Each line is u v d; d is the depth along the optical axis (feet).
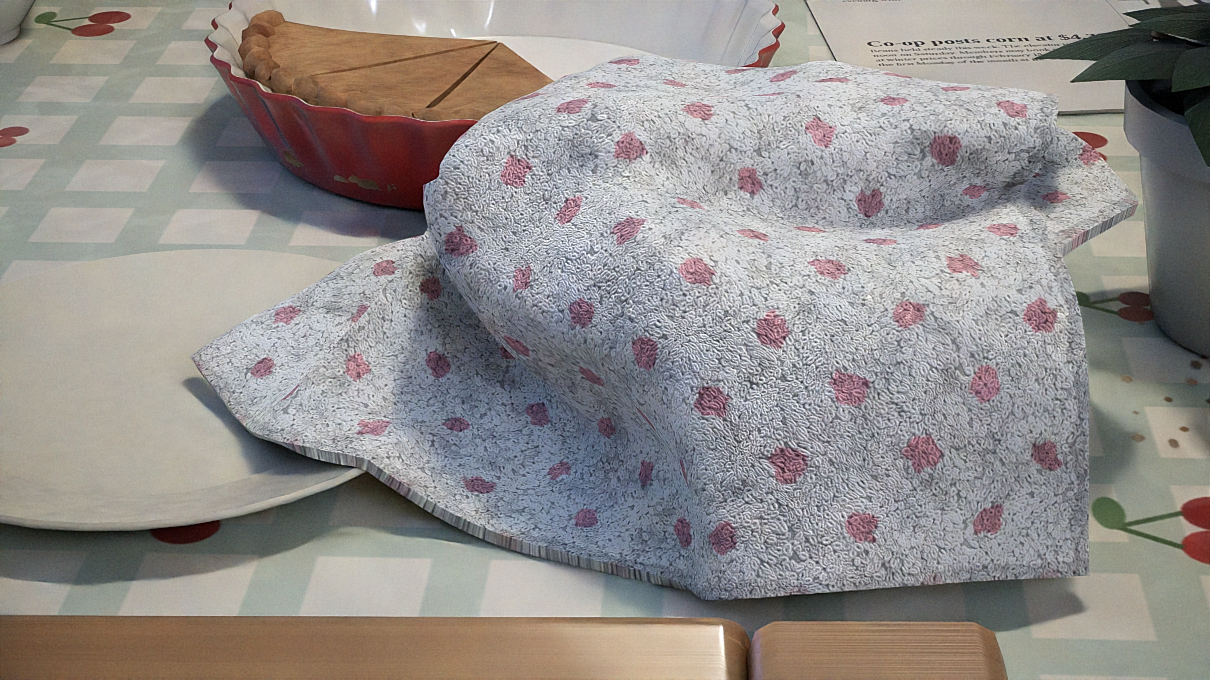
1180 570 2.036
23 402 2.322
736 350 1.934
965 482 1.927
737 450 1.919
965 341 1.932
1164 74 2.286
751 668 0.784
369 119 2.679
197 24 3.481
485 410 2.211
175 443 2.239
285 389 2.255
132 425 2.274
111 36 3.433
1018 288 1.973
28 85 3.239
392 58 2.961
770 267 1.970
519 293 2.062
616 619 0.811
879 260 1.987
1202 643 1.930
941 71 3.229
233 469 2.191
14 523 2.040
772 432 1.916
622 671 0.786
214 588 2.027
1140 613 1.973
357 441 2.130
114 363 2.400
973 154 2.102
